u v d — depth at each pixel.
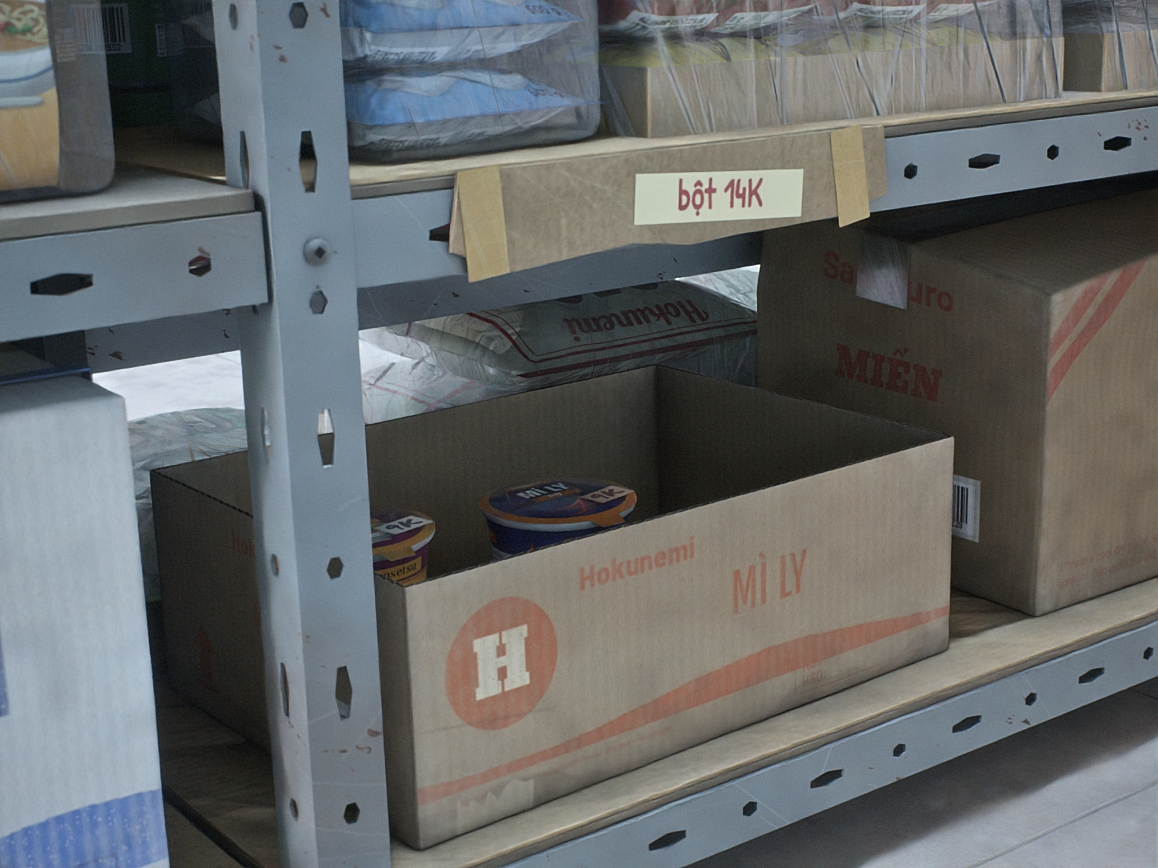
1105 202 1.315
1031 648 1.140
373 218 0.787
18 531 0.740
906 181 0.978
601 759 0.969
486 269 0.822
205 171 0.824
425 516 1.069
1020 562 1.194
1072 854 1.088
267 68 0.741
